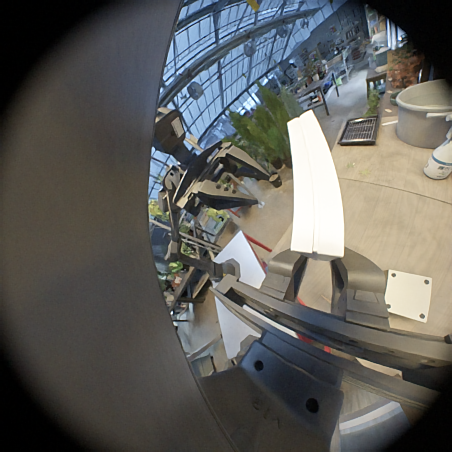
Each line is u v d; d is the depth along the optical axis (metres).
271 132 1.108
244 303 0.086
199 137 4.180
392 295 0.074
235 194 0.114
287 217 1.320
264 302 0.053
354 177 0.261
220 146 0.147
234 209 2.576
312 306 0.263
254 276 0.510
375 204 0.187
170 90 1.036
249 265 0.567
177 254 0.352
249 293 0.064
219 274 0.569
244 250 0.647
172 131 0.083
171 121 0.073
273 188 1.753
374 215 0.187
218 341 1.266
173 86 0.993
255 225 1.768
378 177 0.178
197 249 1.608
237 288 0.073
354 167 0.263
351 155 0.275
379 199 0.176
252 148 1.117
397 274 0.078
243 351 0.284
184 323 2.320
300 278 0.079
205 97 2.633
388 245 0.137
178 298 1.642
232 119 1.347
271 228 1.475
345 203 0.282
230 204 0.135
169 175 0.173
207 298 1.983
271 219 1.537
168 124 0.073
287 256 0.072
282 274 0.063
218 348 1.193
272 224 1.487
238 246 0.707
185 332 2.098
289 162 1.443
